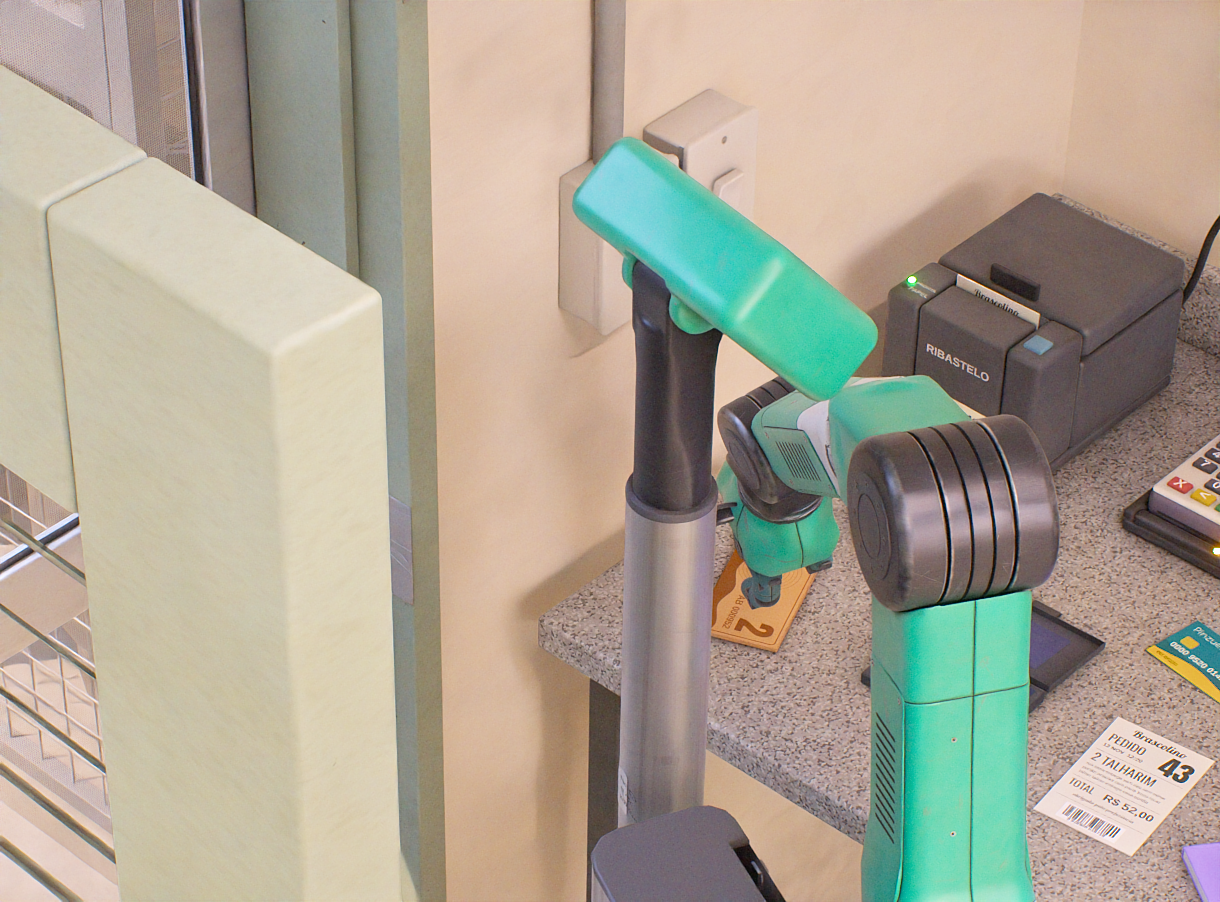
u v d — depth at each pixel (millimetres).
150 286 813
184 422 831
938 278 2604
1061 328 2554
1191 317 2737
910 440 1885
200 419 824
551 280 2387
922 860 1974
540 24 2246
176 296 807
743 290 1792
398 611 2449
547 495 2506
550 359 2430
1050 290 2592
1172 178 2804
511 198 2308
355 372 811
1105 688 2433
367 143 2209
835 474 2002
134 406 845
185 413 828
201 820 922
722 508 2318
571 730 2683
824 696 2425
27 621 2329
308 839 888
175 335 815
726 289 1797
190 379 819
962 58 2674
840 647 2466
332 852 898
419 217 2234
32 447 894
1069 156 2871
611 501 2576
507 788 2649
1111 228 2657
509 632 2551
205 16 2193
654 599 1975
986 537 1867
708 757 2873
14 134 857
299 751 867
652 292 1851
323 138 2219
